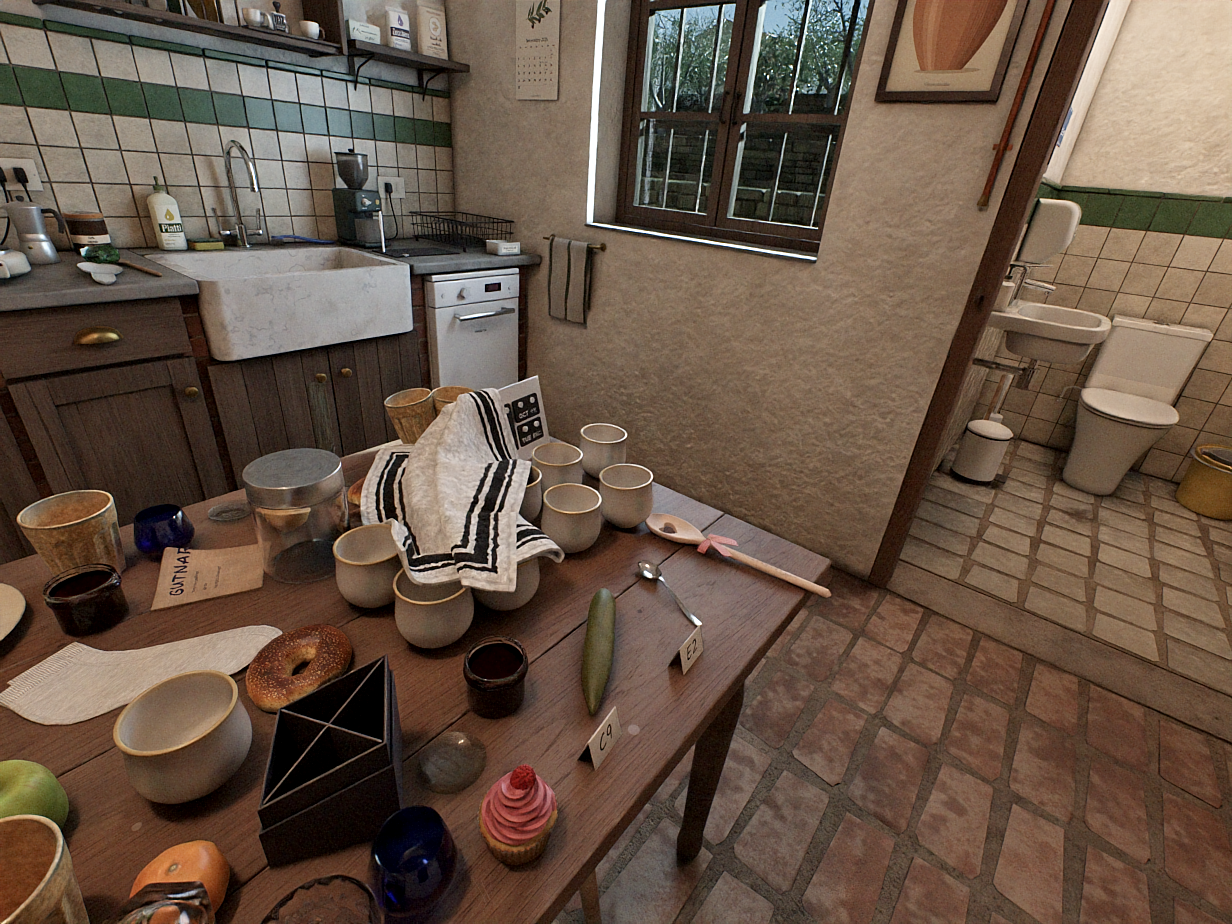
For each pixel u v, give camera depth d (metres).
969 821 1.324
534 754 0.559
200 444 1.807
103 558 0.709
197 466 1.822
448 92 2.638
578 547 0.824
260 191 2.204
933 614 1.971
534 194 2.528
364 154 2.276
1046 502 2.786
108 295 1.491
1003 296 2.105
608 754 0.565
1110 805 1.387
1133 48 2.719
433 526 0.746
